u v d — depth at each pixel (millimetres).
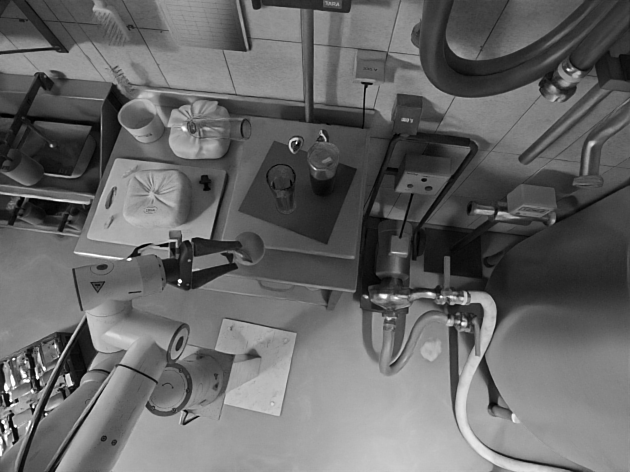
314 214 994
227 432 1654
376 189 1509
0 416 1546
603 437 991
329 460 1616
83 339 1797
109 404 535
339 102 1137
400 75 993
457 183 1537
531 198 1195
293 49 954
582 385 997
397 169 1368
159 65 1079
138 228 1055
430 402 1703
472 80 795
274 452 1627
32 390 1572
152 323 625
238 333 1801
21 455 532
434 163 1252
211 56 1017
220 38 934
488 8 769
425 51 679
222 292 1886
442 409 1692
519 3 747
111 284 578
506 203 1355
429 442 1643
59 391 1566
